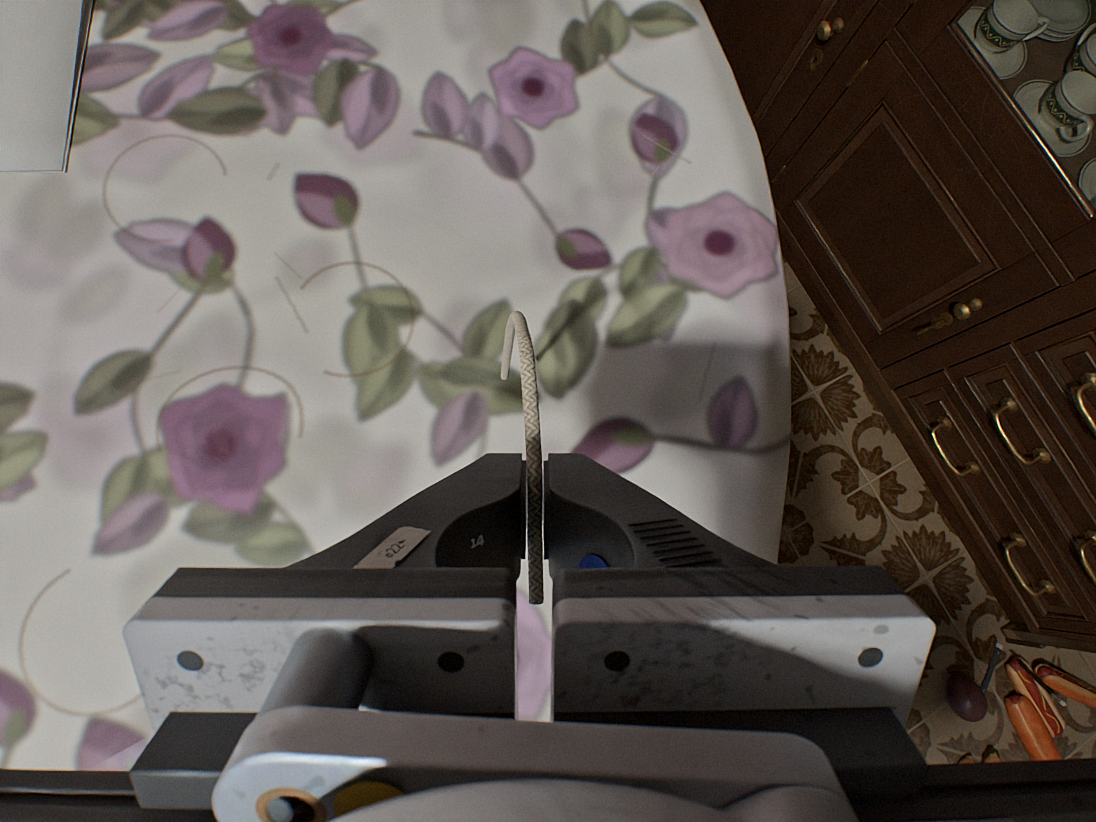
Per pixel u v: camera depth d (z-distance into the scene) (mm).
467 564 112
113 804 64
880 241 954
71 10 342
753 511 312
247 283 324
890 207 908
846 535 1106
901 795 64
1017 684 1052
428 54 368
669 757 50
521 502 122
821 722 68
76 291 314
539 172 357
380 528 103
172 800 62
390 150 351
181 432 303
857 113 882
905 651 67
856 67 848
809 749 53
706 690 69
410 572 73
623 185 361
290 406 312
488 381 326
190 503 296
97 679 275
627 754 50
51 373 303
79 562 285
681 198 361
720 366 336
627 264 350
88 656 276
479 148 357
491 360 329
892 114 833
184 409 306
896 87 808
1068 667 1094
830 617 66
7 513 286
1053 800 64
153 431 302
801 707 70
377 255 335
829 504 1116
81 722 270
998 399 887
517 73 371
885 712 69
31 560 283
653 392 334
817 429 1146
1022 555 975
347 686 59
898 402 1078
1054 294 742
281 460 305
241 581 70
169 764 62
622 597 69
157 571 288
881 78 821
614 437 326
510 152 358
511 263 343
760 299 339
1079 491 837
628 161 365
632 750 51
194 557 291
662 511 110
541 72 373
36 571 282
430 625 64
